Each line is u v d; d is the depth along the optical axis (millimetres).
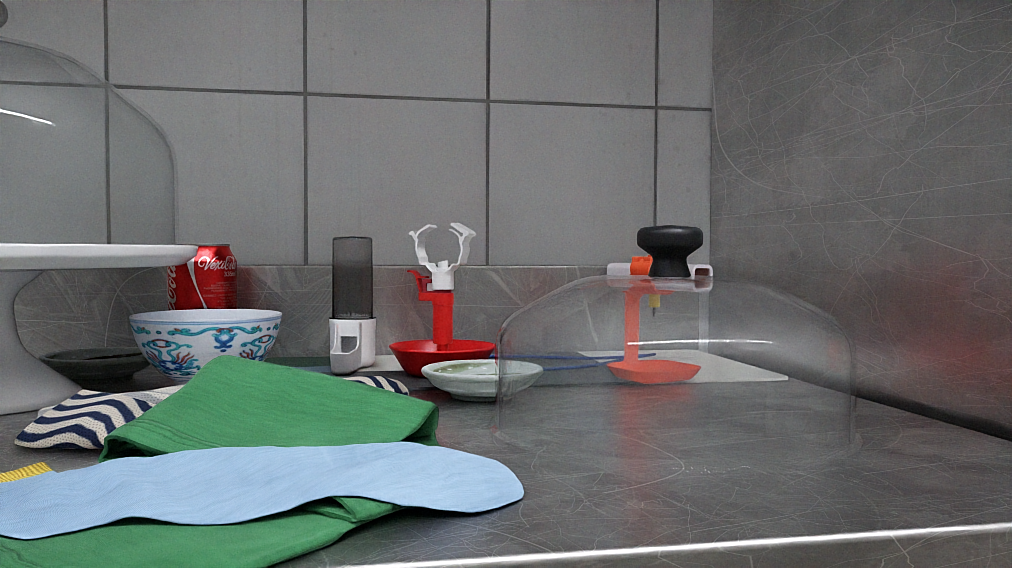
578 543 328
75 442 466
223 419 439
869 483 415
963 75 576
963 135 577
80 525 321
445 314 741
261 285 871
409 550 319
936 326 604
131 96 858
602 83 952
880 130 666
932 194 607
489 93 930
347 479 352
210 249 764
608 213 960
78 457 459
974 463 455
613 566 321
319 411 451
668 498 388
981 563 352
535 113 939
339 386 462
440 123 919
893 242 651
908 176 633
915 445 497
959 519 359
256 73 880
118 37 853
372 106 904
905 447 491
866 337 685
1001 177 543
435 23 914
